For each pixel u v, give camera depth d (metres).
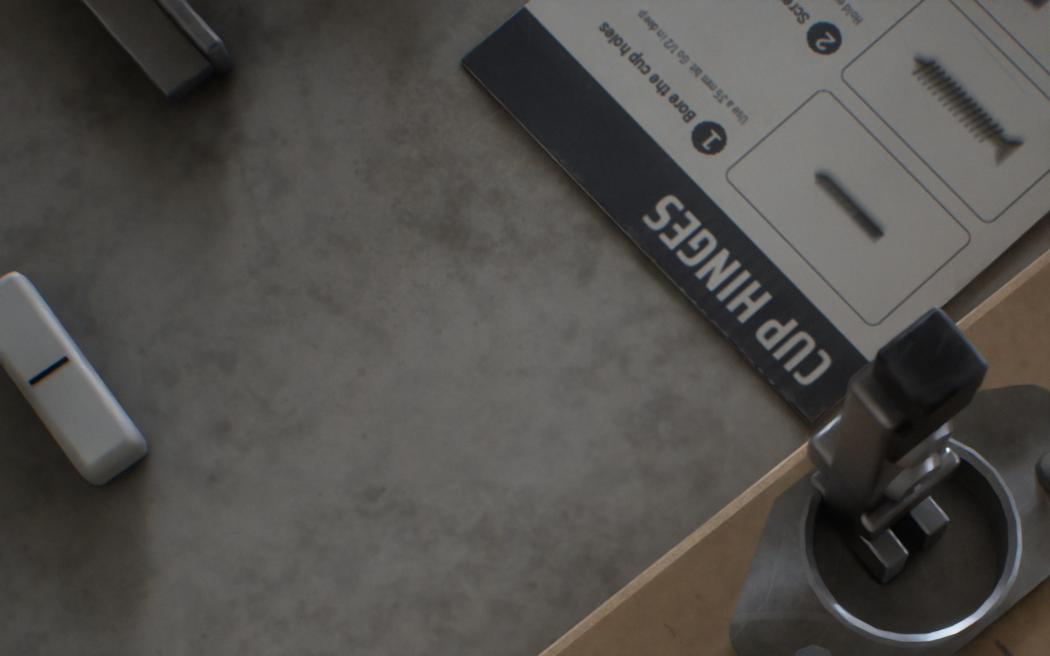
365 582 0.360
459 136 0.375
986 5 0.380
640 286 0.370
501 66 0.376
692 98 0.376
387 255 0.371
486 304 0.369
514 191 0.373
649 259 0.371
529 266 0.371
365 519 0.362
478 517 0.363
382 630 0.359
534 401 0.366
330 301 0.369
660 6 0.379
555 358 0.368
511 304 0.369
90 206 0.371
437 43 0.378
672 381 0.368
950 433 0.295
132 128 0.374
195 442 0.364
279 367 0.367
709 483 0.364
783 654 0.338
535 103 0.375
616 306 0.370
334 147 0.374
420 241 0.371
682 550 0.343
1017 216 0.373
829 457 0.331
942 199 0.373
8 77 0.375
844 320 0.369
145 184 0.372
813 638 0.338
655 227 0.371
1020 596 0.340
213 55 0.368
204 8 0.378
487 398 0.366
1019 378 0.349
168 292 0.369
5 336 0.357
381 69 0.377
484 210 0.372
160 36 0.370
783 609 0.339
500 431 0.365
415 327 0.368
